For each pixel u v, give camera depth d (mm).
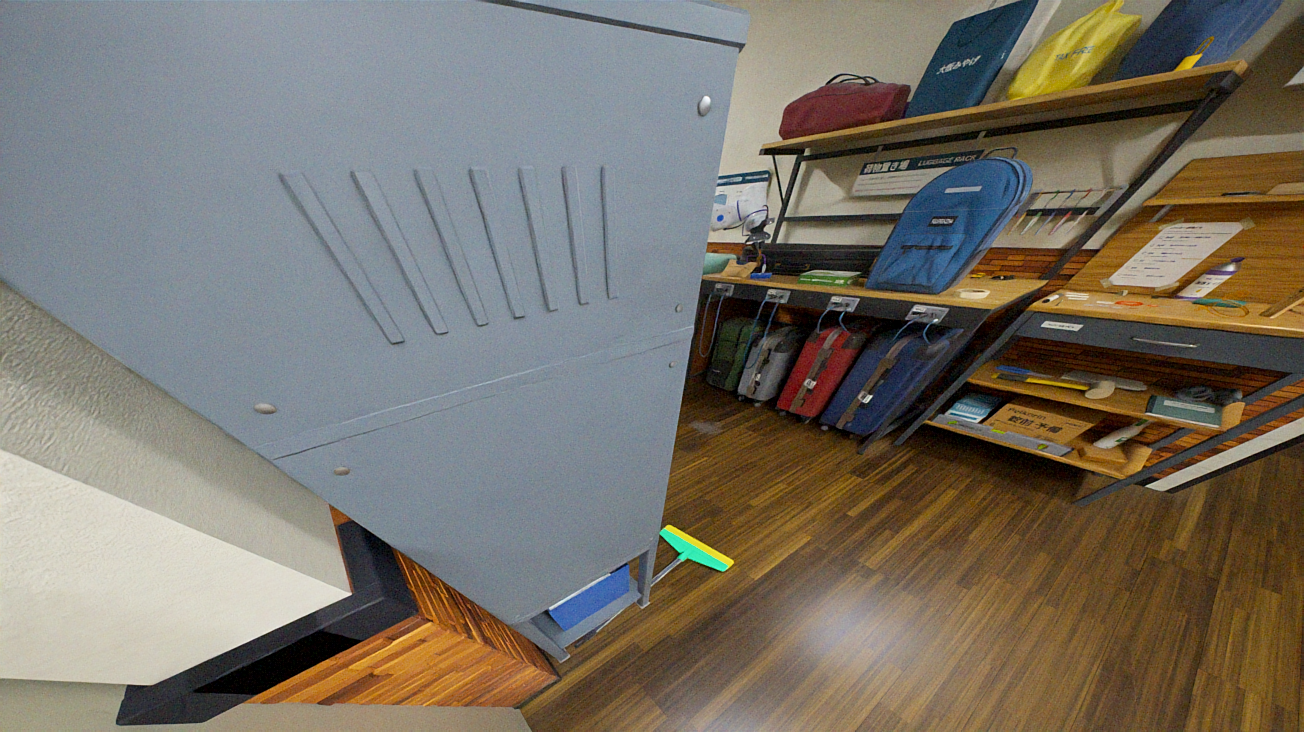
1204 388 1169
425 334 196
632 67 165
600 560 612
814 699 906
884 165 1424
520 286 207
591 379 293
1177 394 1184
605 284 238
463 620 466
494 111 150
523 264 199
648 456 444
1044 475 1527
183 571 177
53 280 119
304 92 120
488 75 141
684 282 276
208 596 194
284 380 174
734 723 875
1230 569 1124
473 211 170
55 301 122
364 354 186
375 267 164
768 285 1577
